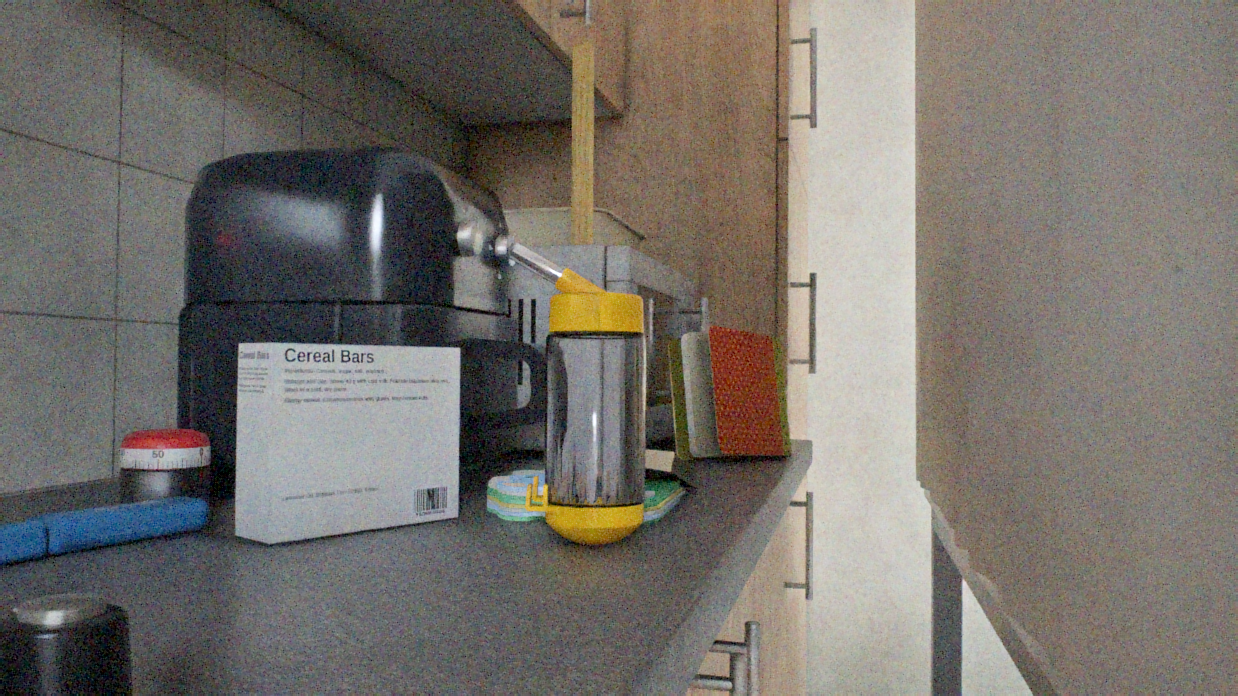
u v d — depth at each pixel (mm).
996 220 775
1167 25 371
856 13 2109
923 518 2046
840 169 2109
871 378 2081
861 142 2099
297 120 1195
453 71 1368
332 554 558
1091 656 476
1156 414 377
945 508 1135
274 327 782
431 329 774
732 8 1573
